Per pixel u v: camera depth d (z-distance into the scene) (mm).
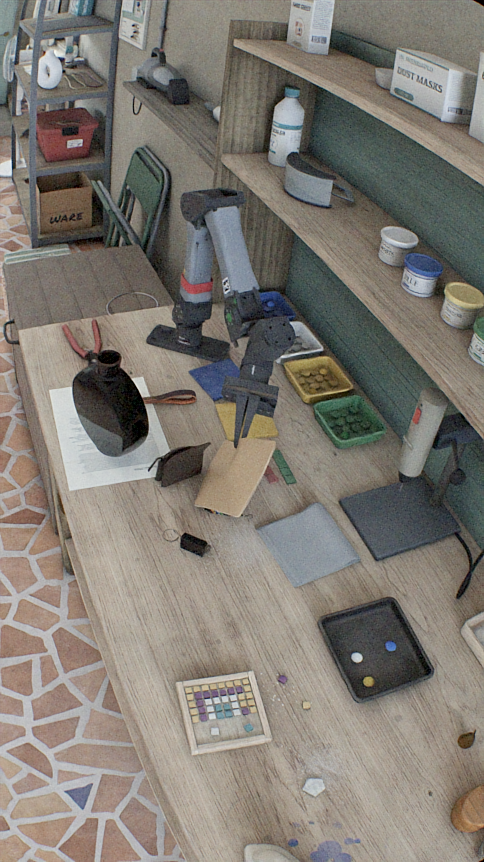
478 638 1073
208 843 796
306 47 1203
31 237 3580
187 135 1788
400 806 850
